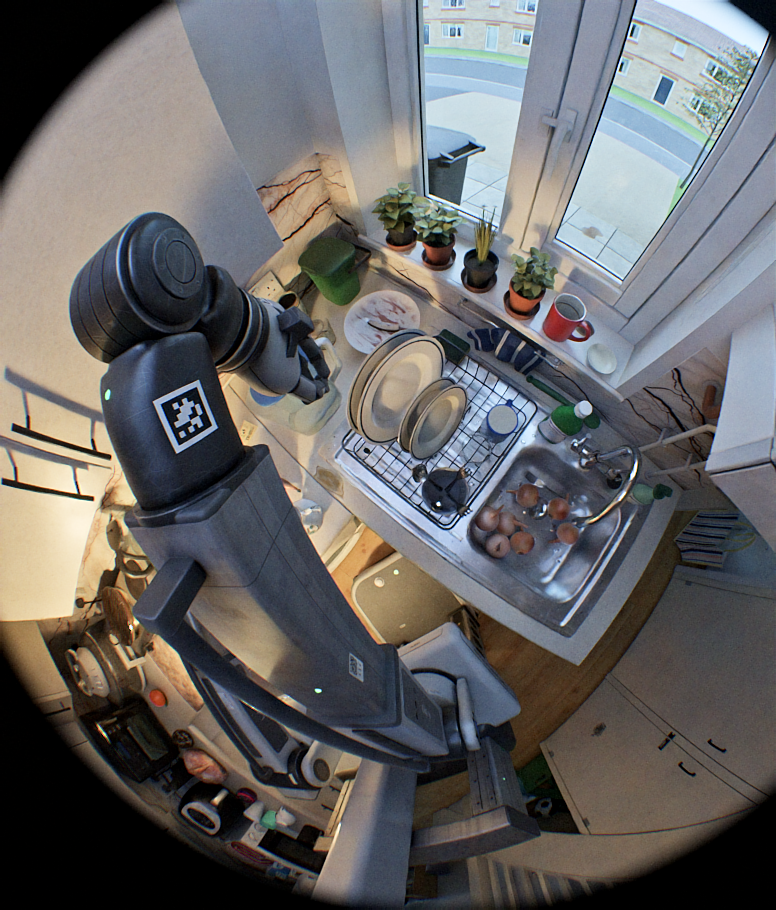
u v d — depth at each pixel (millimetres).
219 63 146
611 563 655
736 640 647
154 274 68
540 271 527
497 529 789
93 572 433
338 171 553
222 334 124
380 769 259
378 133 494
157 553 85
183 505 83
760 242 209
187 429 89
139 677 407
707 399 388
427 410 569
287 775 196
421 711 218
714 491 724
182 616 67
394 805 180
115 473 495
